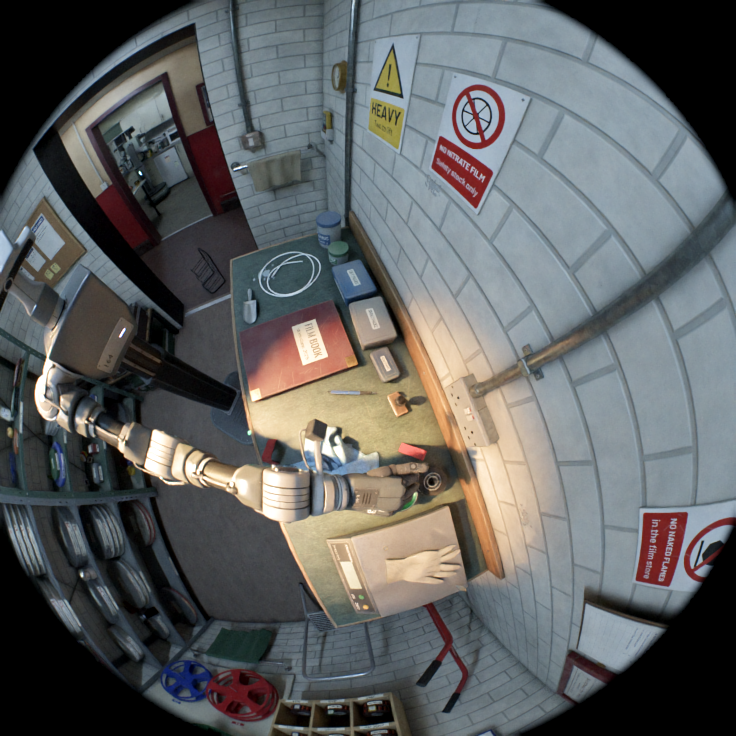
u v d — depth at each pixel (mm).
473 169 231
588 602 98
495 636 440
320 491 294
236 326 699
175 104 636
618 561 97
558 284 197
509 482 380
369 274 796
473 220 289
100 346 277
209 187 1775
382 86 263
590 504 180
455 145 231
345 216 863
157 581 747
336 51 269
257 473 287
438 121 228
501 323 318
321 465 309
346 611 422
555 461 254
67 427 178
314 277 778
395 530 479
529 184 170
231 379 1293
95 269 683
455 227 335
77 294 184
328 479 306
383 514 327
